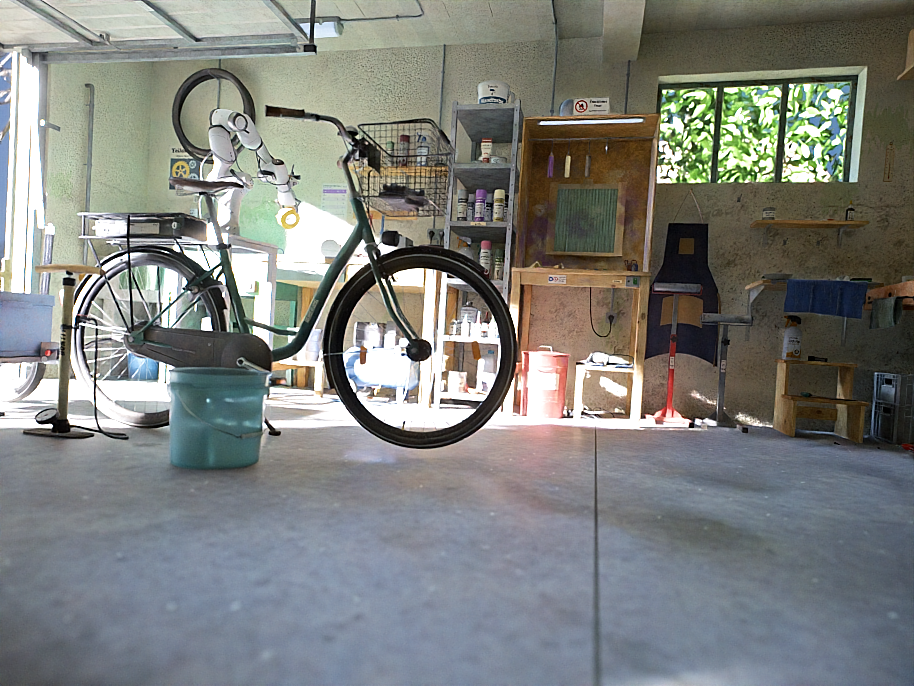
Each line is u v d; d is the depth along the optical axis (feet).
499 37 13.387
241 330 7.581
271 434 7.929
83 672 2.498
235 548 3.911
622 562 4.082
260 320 12.618
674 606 3.449
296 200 12.447
